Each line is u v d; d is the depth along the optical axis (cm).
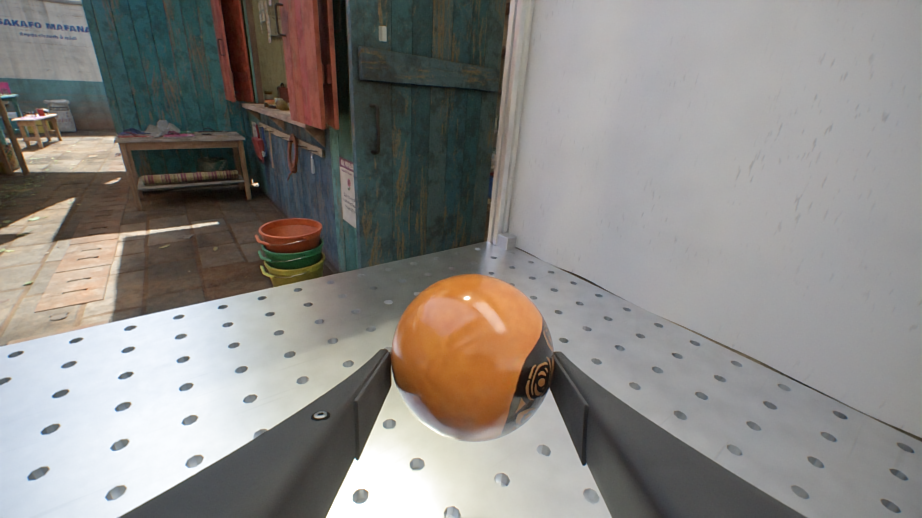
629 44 53.2
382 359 13.7
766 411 39.5
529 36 65.3
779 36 39.9
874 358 38.6
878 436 37.0
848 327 39.9
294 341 45.7
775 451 34.8
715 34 44.2
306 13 144.8
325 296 56.0
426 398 11.9
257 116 339.0
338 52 173.0
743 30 42.0
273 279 185.2
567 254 69.1
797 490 31.6
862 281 38.4
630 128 55.3
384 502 28.4
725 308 49.6
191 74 354.9
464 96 171.7
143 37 326.2
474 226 210.8
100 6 304.3
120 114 335.4
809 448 35.3
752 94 42.7
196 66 355.0
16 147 400.7
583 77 59.2
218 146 341.3
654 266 55.7
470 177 194.0
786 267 43.6
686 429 36.7
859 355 39.5
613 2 53.5
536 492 29.9
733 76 43.7
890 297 36.8
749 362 47.2
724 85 44.5
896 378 37.5
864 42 35.2
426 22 141.7
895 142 34.8
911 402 37.0
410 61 138.9
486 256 73.9
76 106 747.6
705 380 43.6
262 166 374.9
